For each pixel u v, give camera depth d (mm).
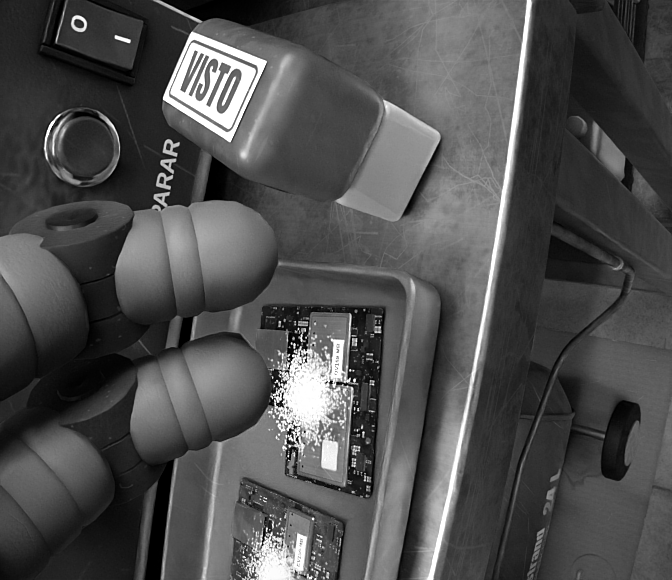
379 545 166
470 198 183
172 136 234
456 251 184
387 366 192
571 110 664
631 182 731
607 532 890
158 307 67
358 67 223
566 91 201
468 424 175
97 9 197
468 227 182
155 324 239
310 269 196
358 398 196
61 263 60
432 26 201
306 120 147
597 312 958
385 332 195
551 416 675
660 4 740
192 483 237
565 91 200
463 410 175
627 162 734
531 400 679
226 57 152
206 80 157
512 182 176
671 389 860
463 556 184
